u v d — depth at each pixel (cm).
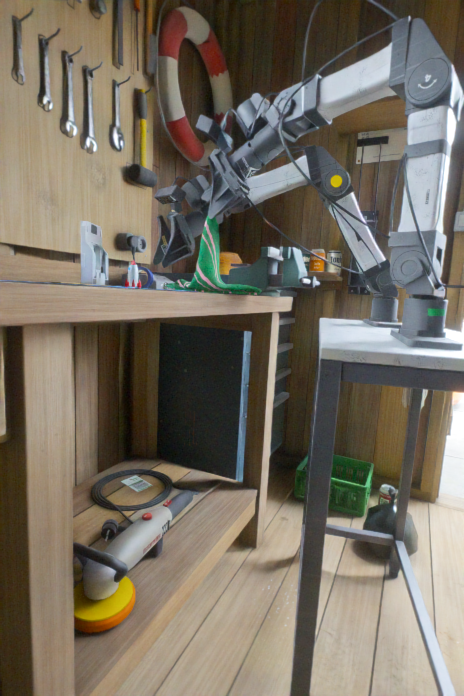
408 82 55.6
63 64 107.2
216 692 84.3
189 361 148.4
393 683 88.5
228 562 125.3
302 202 184.6
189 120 174.4
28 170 101.4
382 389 178.6
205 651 93.8
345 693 85.6
